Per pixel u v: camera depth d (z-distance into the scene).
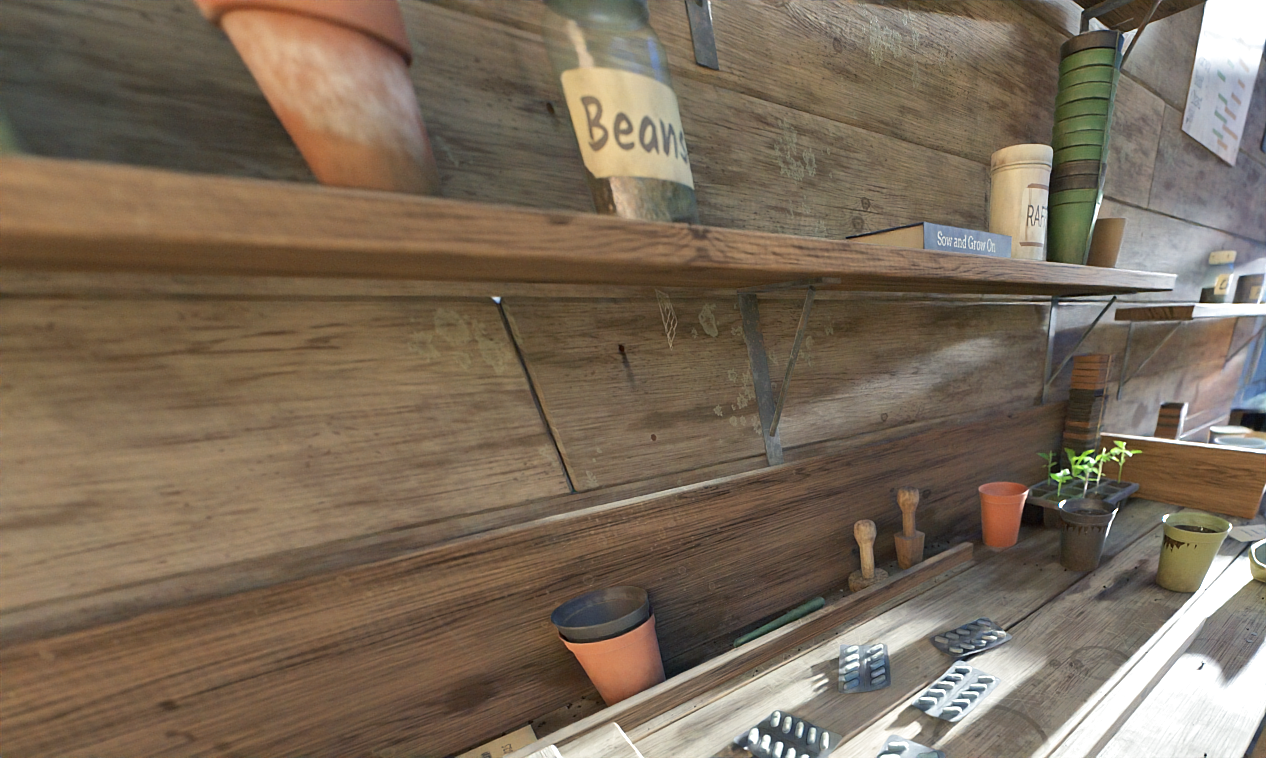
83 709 0.325
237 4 0.235
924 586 0.761
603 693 0.514
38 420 0.297
